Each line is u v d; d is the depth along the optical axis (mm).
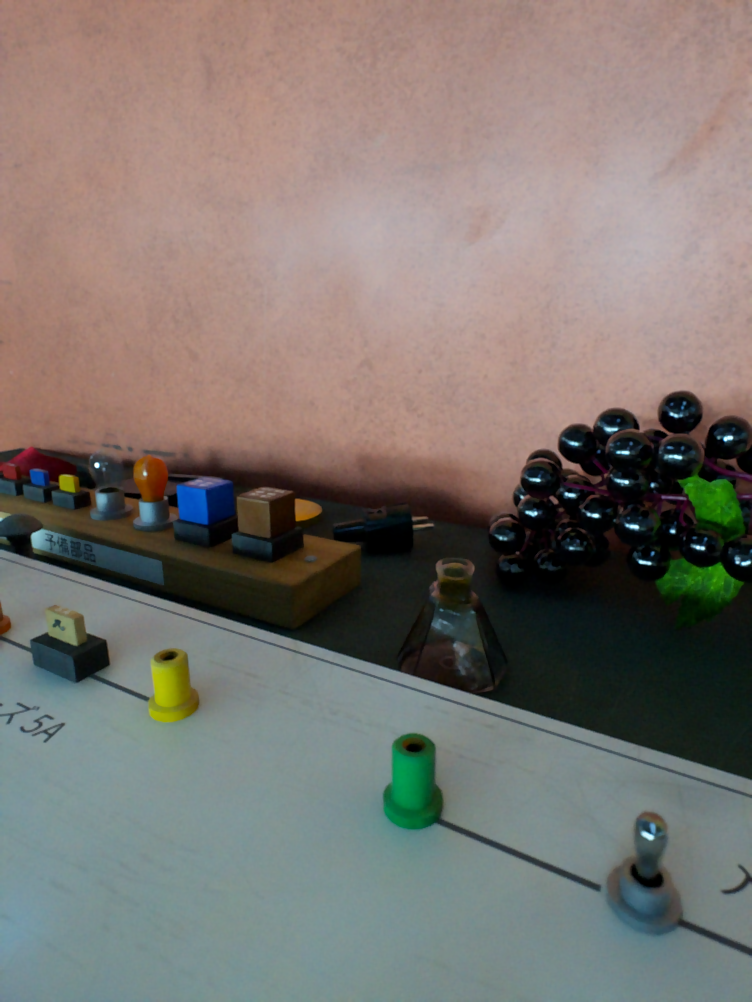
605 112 458
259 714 235
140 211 699
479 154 508
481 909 159
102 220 731
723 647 371
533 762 210
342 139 562
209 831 182
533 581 460
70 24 683
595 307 494
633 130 452
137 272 724
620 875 161
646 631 389
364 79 539
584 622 400
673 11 425
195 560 419
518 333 528
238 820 186
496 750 216
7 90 755
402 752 182
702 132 433
